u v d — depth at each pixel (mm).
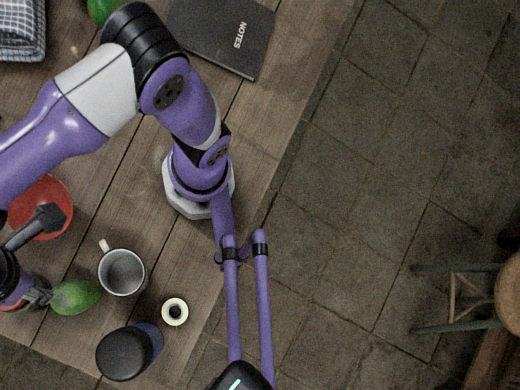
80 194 701
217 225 660
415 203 1713
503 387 1580
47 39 685
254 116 759
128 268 716
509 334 1620
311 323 1631
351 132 1647
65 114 275
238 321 458
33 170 288
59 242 695
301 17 774
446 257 1748
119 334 467
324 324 1642
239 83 753
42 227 389
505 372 1607
